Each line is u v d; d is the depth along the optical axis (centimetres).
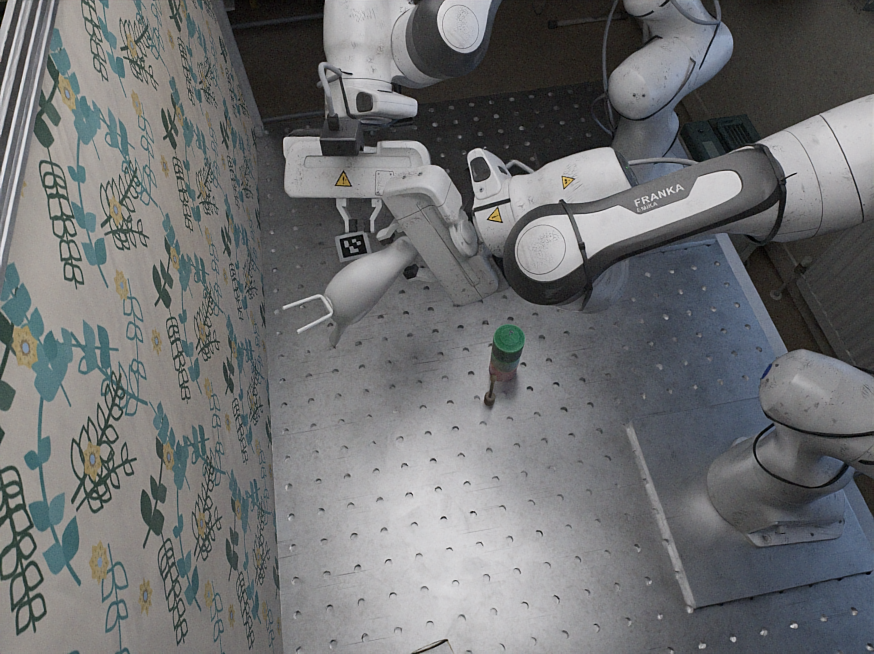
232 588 75.3
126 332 56.5
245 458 91.4
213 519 72.4
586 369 118.3
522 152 146.1
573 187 66.2
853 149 52.3
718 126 177.1
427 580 100.0
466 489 107.2
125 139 63.9
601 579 99.9
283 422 113.5
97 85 58.9
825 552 99.9
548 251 57.9
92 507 45.5
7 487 36.2
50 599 38.6
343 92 75.8
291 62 268.7
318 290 127.6
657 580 99.7
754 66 208.5
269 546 97.2
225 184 107.6
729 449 107.6
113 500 48.9
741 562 99.3
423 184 71.2
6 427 37.0
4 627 34.0
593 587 99.3
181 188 81.0
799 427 75.4
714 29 103.9
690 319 123.5
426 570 100.8
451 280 81.2
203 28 109.9
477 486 107.5
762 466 89.2
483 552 102.1
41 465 40.0
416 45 72.7
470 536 103.4
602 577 100.0
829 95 178.4
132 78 68.9
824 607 97.5
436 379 117.5
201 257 85.2
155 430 59.5
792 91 192.9
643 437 109.7
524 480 107.9
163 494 59.0
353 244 133.2
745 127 178.4
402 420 113.5
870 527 103.7
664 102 104.0
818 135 54.1
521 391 116.1
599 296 64.2
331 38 76.5
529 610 97.7
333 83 77.5
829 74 177.1
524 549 102.3
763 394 78.3
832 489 83.3
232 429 86.9
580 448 110.6
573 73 263.7
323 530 104.0
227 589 73.3
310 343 121.5
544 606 98.0
